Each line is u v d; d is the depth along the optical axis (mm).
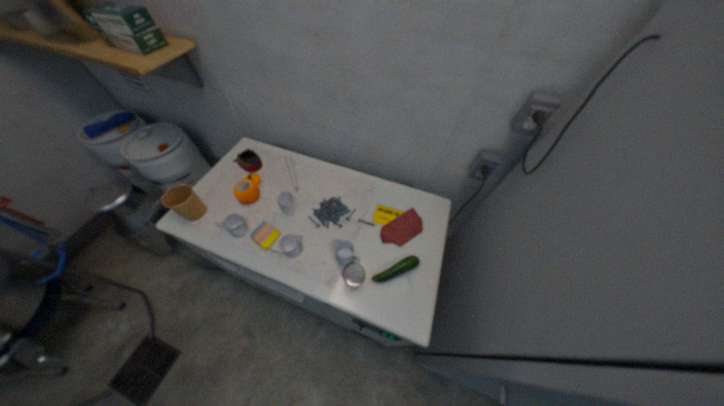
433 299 798
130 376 1347
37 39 988
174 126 1538
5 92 1253
